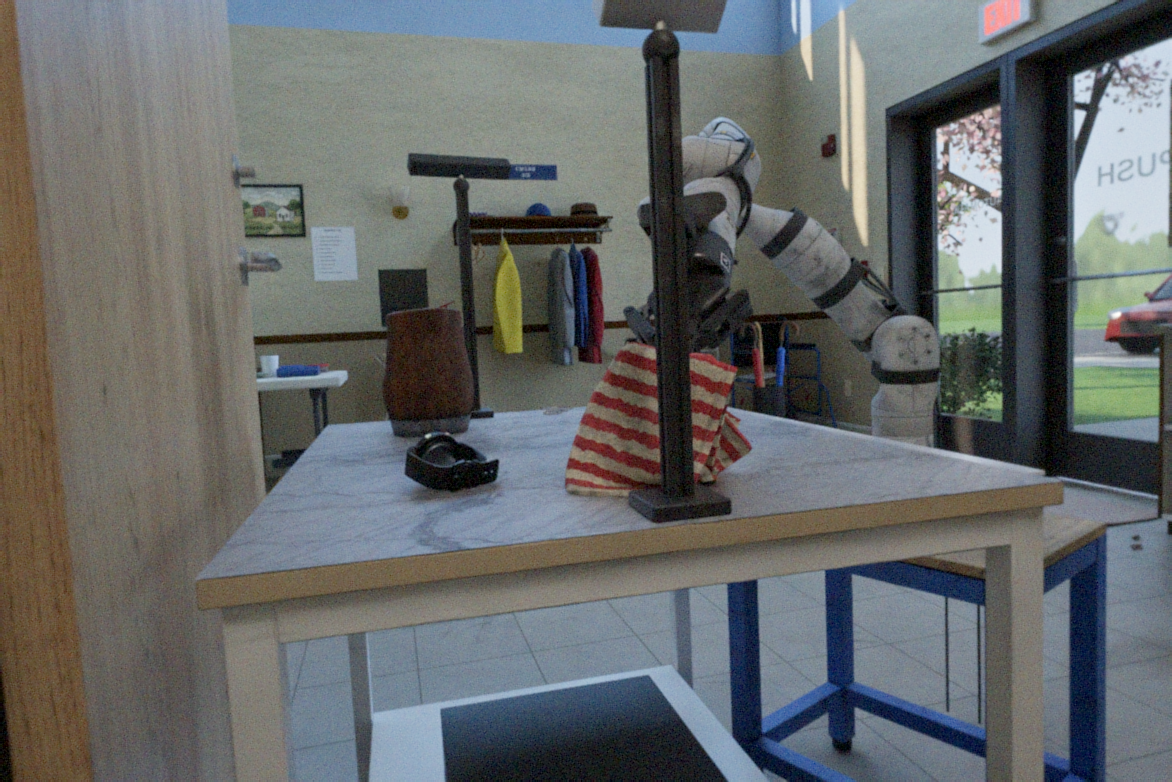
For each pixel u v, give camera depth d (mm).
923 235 4729
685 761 874
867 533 567
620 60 5500
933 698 1712
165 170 729
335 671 2000
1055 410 3877
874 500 562
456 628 2258
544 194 5412
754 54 5777
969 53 4011
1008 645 612
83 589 448
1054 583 1030
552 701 1032
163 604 616
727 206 793
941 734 1350
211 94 1026
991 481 607
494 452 882
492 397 5401
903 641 2022
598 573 516
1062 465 3858
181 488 704
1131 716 1598
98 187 527
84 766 441
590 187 5499
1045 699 1685
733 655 1324
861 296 1218
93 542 470
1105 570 1154
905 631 2086
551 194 5425
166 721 602
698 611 2304
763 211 1175
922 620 2156
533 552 494
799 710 1417
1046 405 3898
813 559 557
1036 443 3896
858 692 1477
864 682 1803
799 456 762
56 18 469
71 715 437
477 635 2198
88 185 507
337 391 5117
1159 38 3248
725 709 1707
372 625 481
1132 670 1801
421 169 1218
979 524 591
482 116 5262
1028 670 612
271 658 467
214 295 943
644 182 5606
